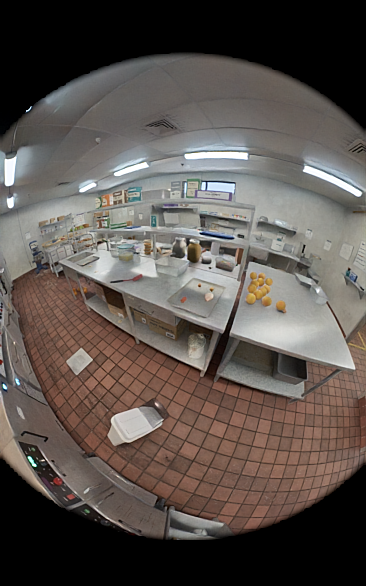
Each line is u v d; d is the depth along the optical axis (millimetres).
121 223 1502
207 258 1648
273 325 854
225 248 4062
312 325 840
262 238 3324
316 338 727
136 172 2949
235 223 3526
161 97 382
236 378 1141
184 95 369
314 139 442
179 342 1527
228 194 800
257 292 1060
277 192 2514
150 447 737
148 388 1240
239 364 1269
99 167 1987
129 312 1364
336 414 664
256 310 987
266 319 905
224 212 3494
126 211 4917
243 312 963
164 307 974
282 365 1207
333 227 2116
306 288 1375
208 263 1692
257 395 1167
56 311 2017
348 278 1610
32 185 1299
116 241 2285
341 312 1874
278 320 896
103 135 849
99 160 1622
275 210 2805
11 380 407
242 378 1137
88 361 1379
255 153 1379
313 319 899
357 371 1004
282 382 1046
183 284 1248
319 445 462
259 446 699
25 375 654
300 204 2362
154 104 475
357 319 1321
